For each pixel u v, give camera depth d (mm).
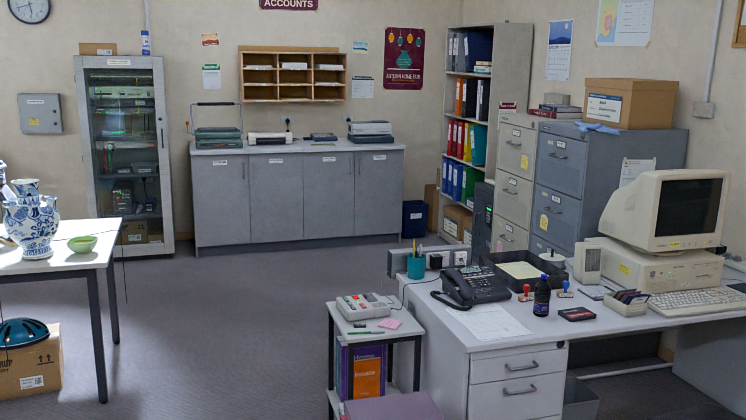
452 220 5587
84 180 5274
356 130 5462
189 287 4514
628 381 3329
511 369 2170
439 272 2830
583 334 2254
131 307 4150
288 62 5478
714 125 3161
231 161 5007
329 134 5632
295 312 4120
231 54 5377
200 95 5383
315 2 5476
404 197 6176
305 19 5488
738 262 2934
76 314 4026
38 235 2768
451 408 2304
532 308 2450
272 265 5004
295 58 5535
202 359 3477
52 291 4393
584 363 3467
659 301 2473
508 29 4633
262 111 5570
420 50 5861
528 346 2213
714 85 3147
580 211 3227
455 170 5358
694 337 3266
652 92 3225
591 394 2679
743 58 2977
